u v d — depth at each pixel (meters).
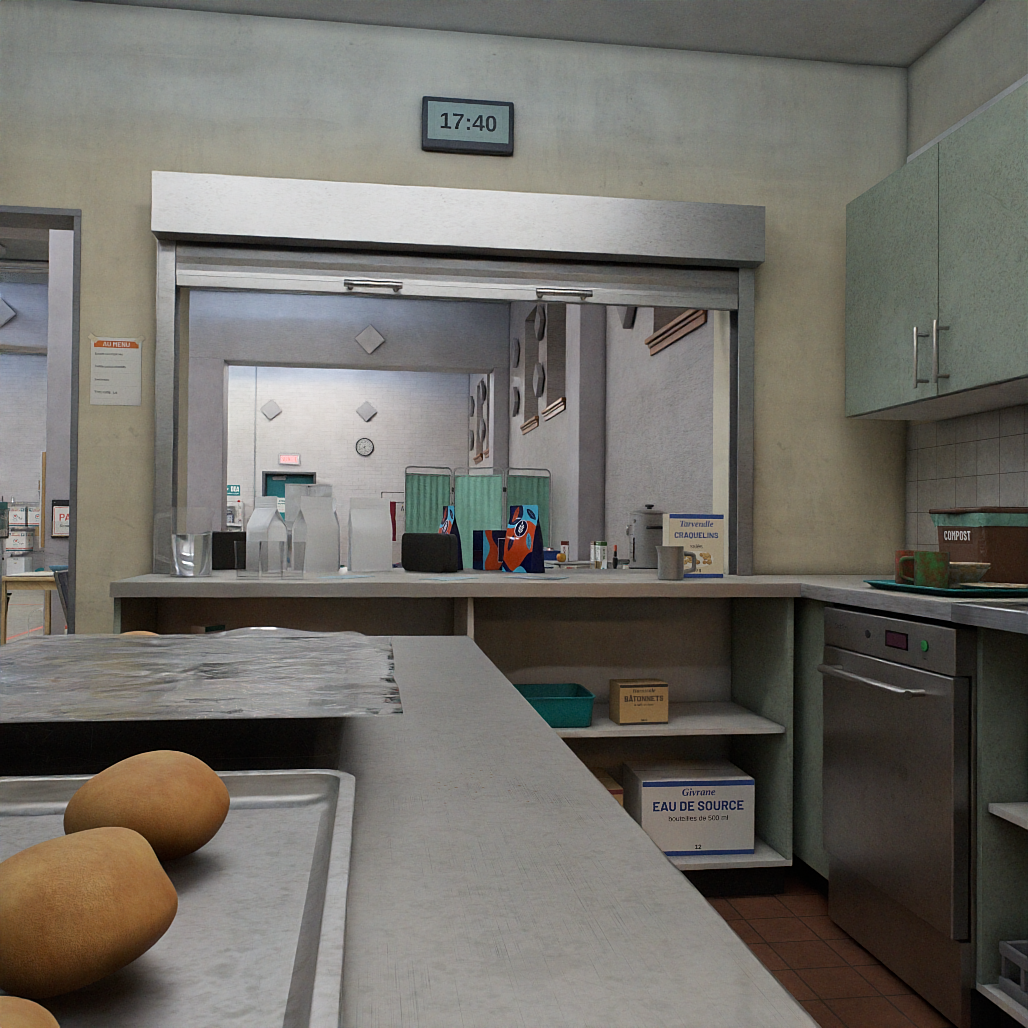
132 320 3.004
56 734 0.596
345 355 12.885
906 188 2.773
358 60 3.111
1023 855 2.046
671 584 2.715
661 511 4.959
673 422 5.970
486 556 3.402
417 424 18.494
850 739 2.484
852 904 2.505
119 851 0.347
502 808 0.582
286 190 2.906
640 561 4.935
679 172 3.254
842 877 2.559
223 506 12.772
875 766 2.360
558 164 3.197
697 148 3.264
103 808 0.447
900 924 2.278
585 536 7.688
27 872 0.333
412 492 9.584
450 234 2.973
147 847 0.364
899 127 3.366
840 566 3.317
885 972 2.342
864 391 2.997
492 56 3.171
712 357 5.295
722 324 3.336
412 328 13.012
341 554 18.266
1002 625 1.882
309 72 3.089
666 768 2.964
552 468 9.967
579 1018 0.333
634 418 6.862
